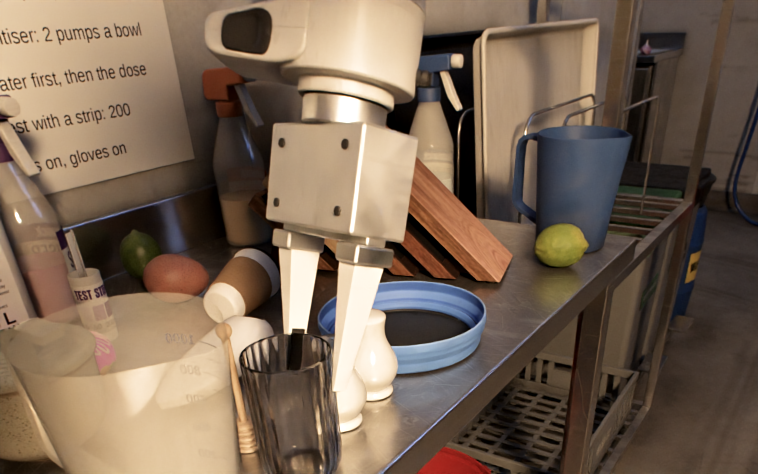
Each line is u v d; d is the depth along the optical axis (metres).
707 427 2.105
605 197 0.875
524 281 0.839
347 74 0.384
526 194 1.462
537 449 1.803
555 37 1.404
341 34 0.372
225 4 0.956
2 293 0.655
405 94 0.412
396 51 0.385
